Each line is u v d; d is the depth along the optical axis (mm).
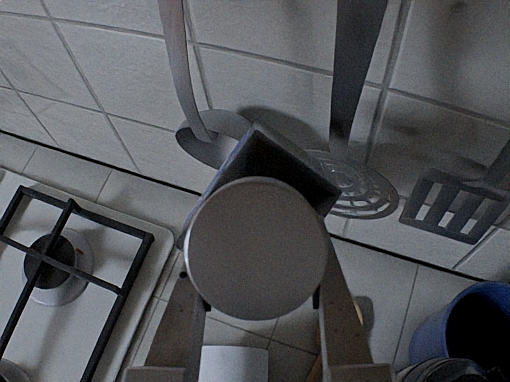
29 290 527
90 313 552
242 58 340
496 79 263
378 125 353
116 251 587
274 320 542
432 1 233
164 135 505
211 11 305
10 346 536
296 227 124
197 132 327
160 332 131
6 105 595
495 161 245
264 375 465
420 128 336
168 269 579
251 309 126
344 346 123
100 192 636
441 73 278
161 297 564
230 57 344
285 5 277
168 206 619
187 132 400
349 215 417
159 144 531
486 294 426
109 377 515
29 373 520
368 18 195
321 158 349
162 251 583
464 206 341
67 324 547
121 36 365
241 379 444
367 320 534
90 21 359
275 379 511
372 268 562
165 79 402
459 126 316
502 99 275
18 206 627
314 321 539
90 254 583
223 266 125
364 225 527
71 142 630
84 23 364
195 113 298
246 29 310
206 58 355
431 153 358
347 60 218
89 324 546
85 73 441
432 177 327
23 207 626
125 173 646
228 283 125
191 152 414
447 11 234
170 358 124
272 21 294
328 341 125
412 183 409
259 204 123
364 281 556
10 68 487
